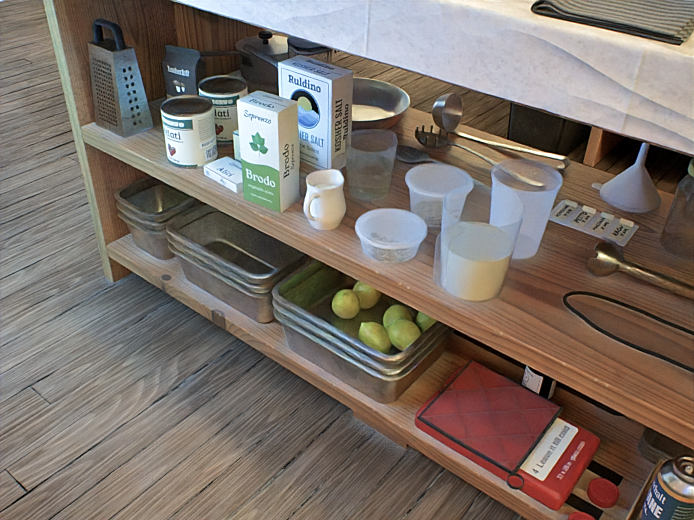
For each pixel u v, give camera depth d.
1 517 1.256
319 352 1.373
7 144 2.462
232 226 1.647
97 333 1.665
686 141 0.686
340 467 1.366
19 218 2.070
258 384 1.542
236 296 1.511
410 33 0.836
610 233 1.252
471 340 1.480
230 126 1.485
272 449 1.397
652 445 1.187
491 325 1.039
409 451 1.402
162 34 1.640
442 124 1.548
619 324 1.049
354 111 1.661
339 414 1.477
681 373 0.966
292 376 1.565
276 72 1.775
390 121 1.542
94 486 1.315
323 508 1.289
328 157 1.393
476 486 1.229
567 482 1.152
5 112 2.682
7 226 2.033
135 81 1.490
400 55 0.859
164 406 1.482
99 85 1.501
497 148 1.528
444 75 0.829
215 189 1.348
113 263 1.797
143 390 1.518
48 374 1.550
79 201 2.159
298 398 1.512
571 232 1.256
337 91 1.320
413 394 1.361
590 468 1.220
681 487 0.982
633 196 1.318
